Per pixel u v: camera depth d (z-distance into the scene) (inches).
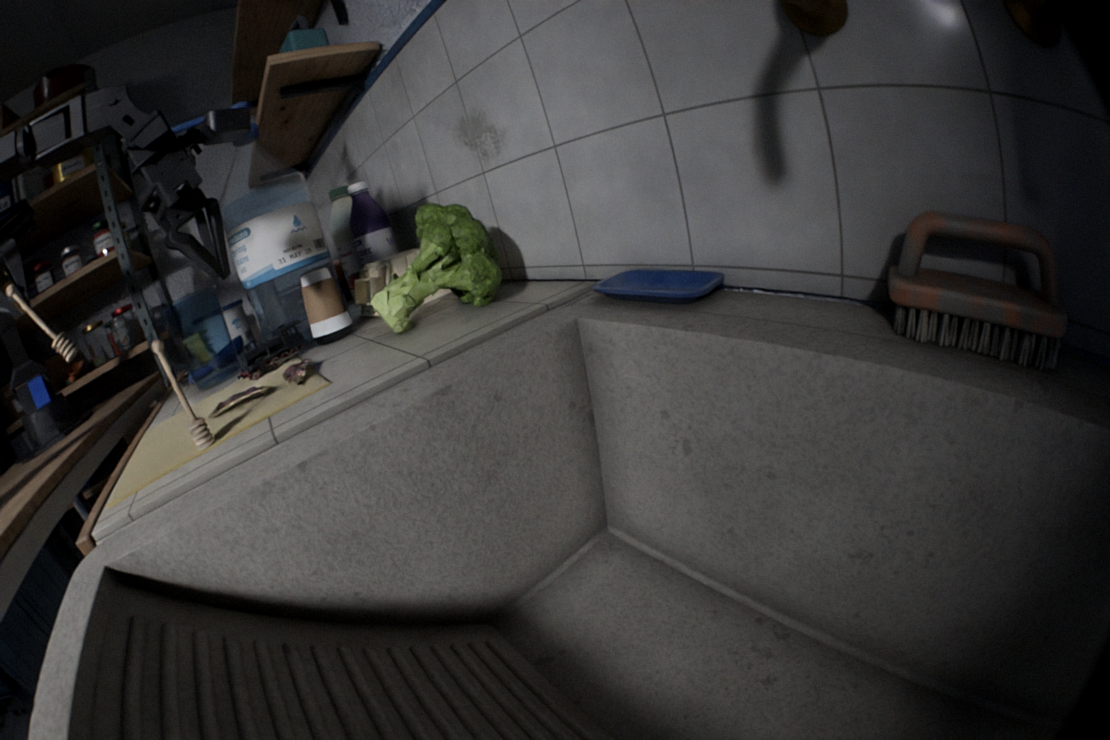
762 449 9.63
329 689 7.82
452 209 17.70
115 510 9.59
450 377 12.20
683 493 13.07
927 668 4.42
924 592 5.09
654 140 12.51
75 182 25.61
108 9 21.61
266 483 9.31
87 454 15.67
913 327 5.90
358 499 10.84
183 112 41.17
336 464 10.32
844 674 6.88
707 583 13.16
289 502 9.72
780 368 8.38
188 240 10.93
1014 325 2.97
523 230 21.16
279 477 9.49
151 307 46.00
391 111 25.98
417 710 8.39
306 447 10.39
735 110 9.37
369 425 10.68
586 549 17.17
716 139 10.53
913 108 4.37
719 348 9.82
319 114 32.75
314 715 6.64
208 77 41.43
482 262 17.38
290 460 9.91
